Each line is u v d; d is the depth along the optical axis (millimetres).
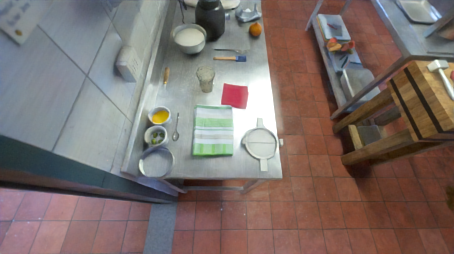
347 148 1736
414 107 1038
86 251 1238
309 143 1729
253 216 1412
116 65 516
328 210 1475
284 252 1323
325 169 1627
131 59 543
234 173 680
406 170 1682
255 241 1340
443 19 1031
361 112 1450
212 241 1320
